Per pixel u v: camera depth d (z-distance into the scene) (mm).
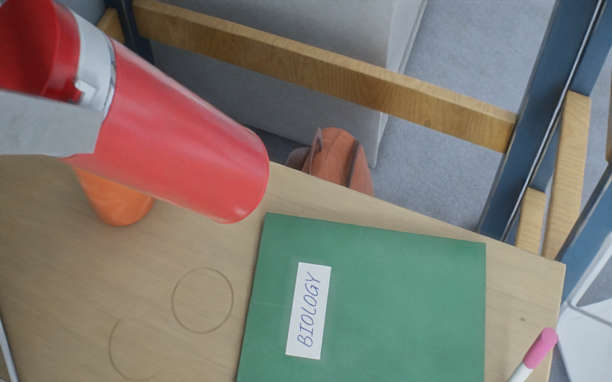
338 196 672
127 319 591
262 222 652
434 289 617
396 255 633
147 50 1428
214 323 595
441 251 638
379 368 576
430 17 1873
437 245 641
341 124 1511
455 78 1758
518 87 1757
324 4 1248
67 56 272
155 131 340
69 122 265
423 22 1861
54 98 270
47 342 572
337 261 626
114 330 584
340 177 1088
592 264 1160
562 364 1365
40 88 265
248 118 1619
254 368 569
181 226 644
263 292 606
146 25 1334
